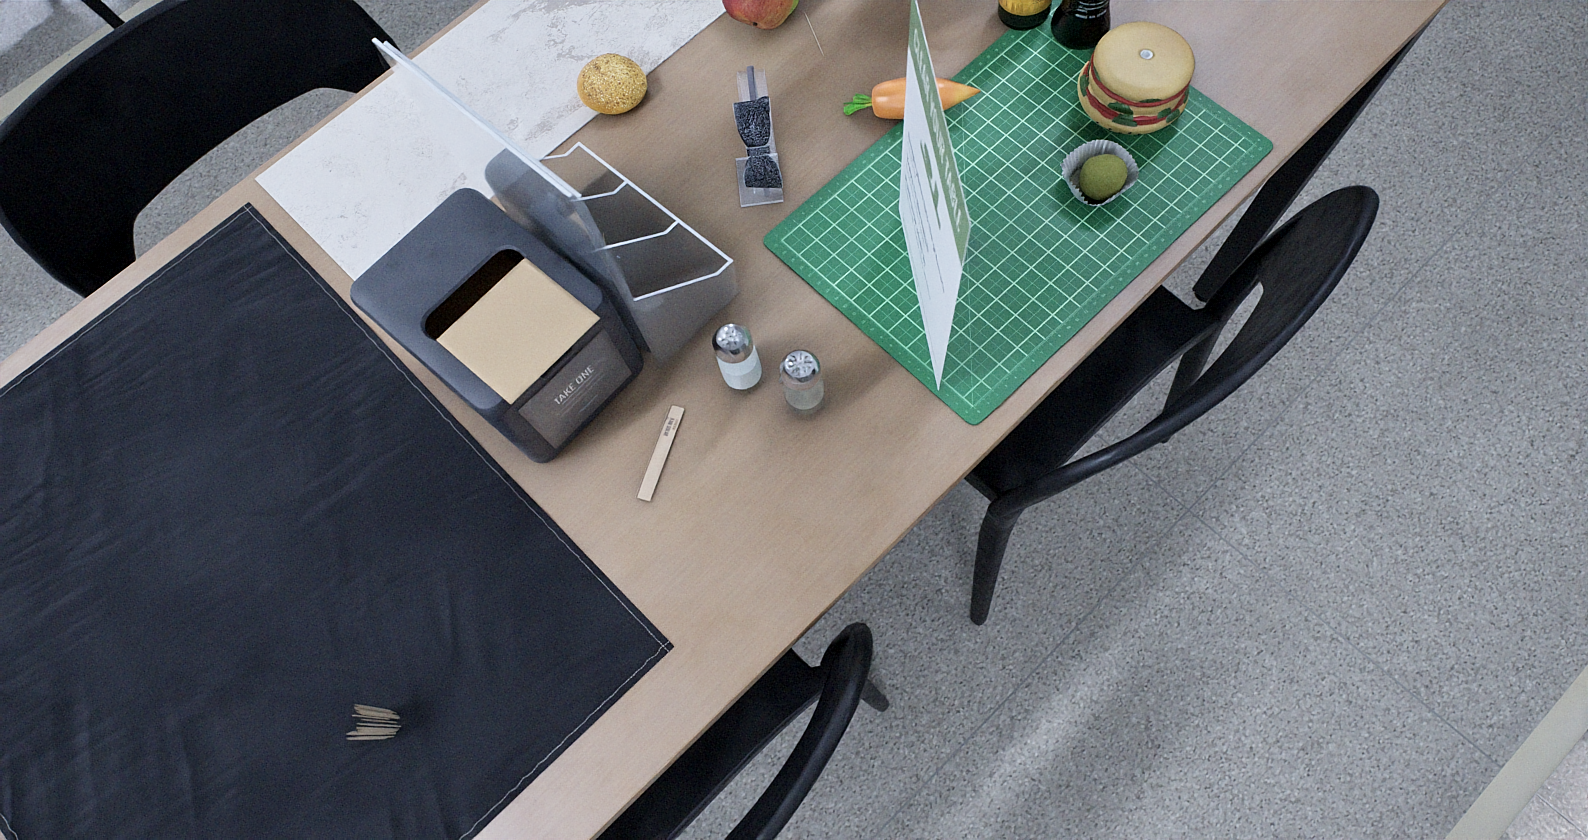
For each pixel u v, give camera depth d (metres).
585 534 0.888
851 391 0.917
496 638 0.862
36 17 2.103
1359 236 0.872
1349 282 1.715
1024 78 1.014
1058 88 1.008
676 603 0.863
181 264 1.008
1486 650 1.504
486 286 0.856
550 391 0.819
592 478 0.905
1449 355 1.660
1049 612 1.564
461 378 0.780
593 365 0.847
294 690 0.858
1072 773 1.484
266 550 0.902
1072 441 1.179
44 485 0.937
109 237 1.140
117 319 0.991
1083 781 1.480
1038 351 0.915
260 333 0.976
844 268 0.956
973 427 0.898
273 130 1.967
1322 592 1.547
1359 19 1.015
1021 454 1.178
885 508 0.879
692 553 0.876
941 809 1.479
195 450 0.939
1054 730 1.506
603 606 0.865
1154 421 0.955
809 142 1.009
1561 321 1.667
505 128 1.036
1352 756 1.467
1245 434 1.638
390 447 0.927
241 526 0.911
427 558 0.889
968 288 0.941
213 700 0.860
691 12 1.070
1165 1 1.038
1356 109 1.189
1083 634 1.549
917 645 1.560
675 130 1.024
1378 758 1.464
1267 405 1.652
